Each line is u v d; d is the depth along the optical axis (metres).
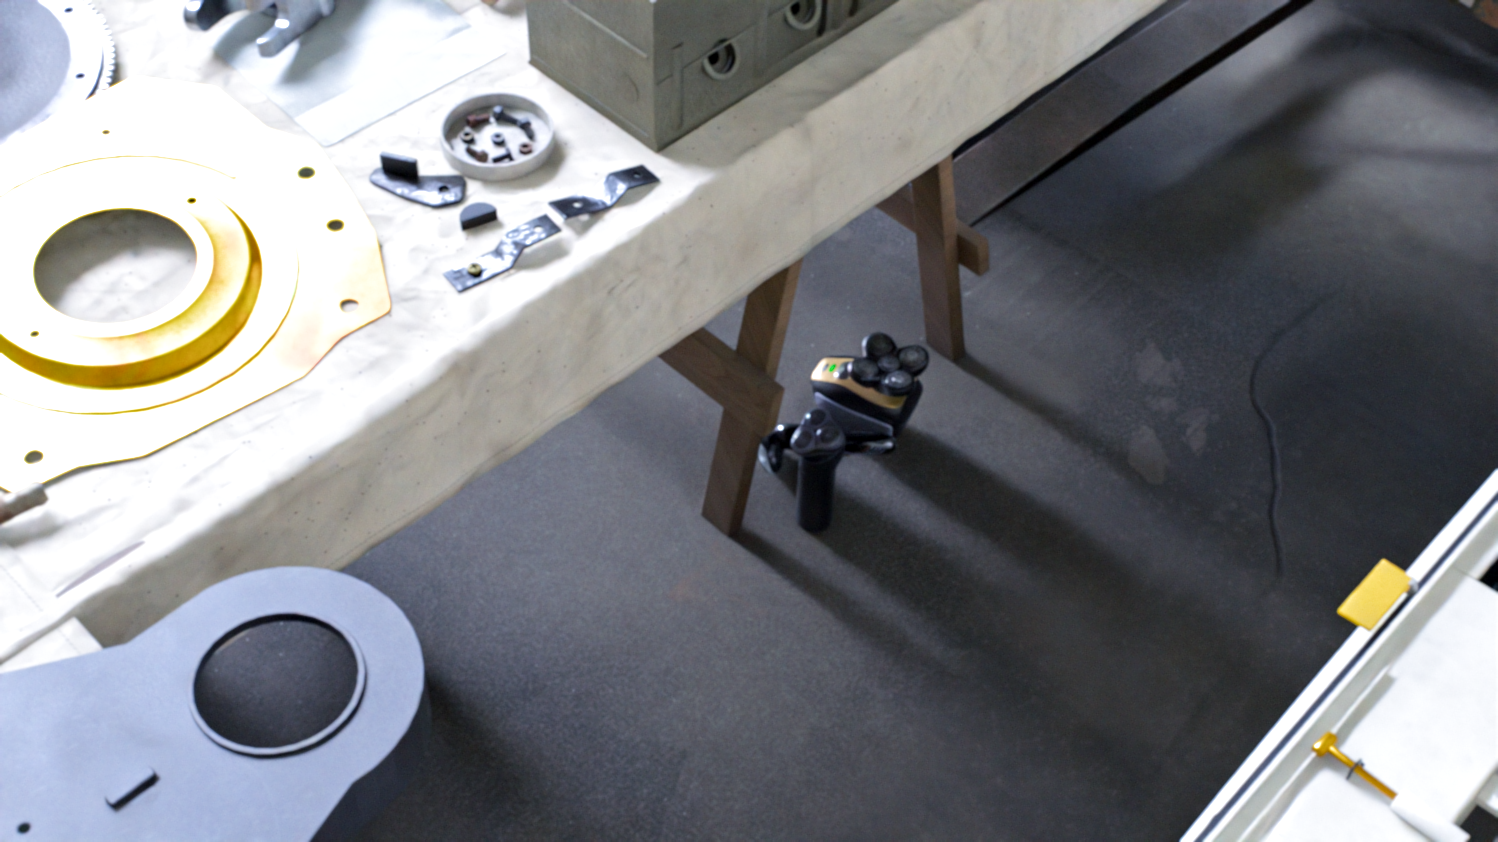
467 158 1.561
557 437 2.416
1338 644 2.246
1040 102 2.640
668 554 2.307
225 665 2.198
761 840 2.073
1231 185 2.727
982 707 2.183
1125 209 2.692
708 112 1.592
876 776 2.125
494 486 2.366
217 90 1.583
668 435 2.422
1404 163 2.762
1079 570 2.304
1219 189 2.721
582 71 1.587
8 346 1.403
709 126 1.596
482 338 1.444
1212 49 2.706
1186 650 2.236
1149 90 2.648
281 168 1.537
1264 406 2.471
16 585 1.293
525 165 1.546
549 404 1.531
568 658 2.213
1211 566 2.312
